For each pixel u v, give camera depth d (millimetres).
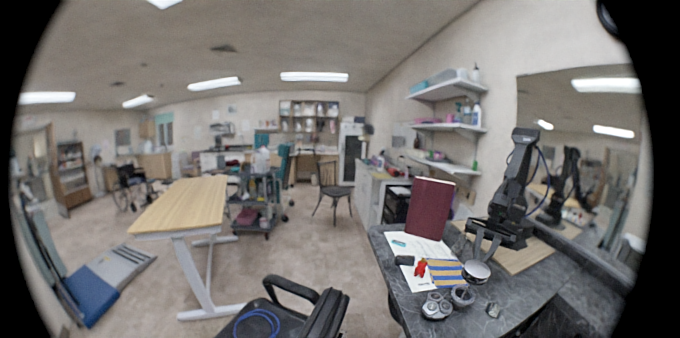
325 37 1588
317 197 3621
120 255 1041
